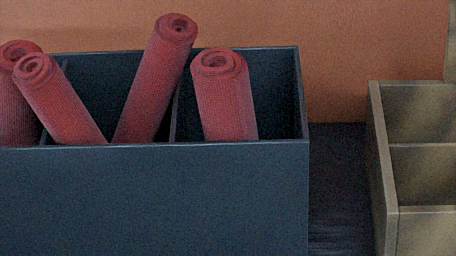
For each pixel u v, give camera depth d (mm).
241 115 629
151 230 680
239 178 656
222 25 821
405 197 735
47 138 664
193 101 771
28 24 825
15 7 817
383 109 786
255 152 644
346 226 747
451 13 736
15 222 678
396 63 834
